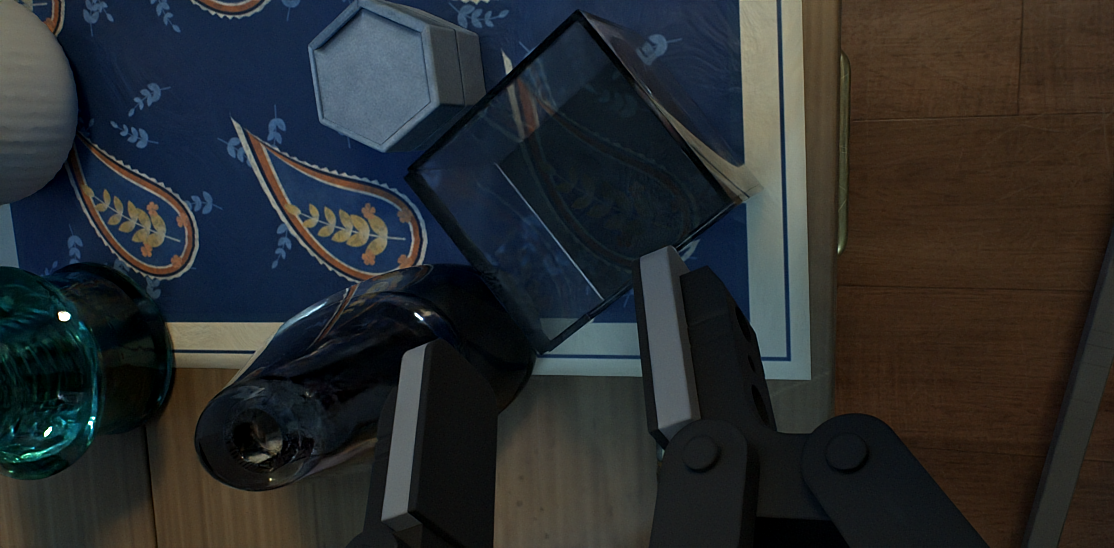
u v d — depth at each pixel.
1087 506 1.059
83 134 0.441
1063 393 1.048
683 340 0.141
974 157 1.039
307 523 0.437
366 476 0.423
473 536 0.157
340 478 0.427
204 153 0.422
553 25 0.364
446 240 0.392
